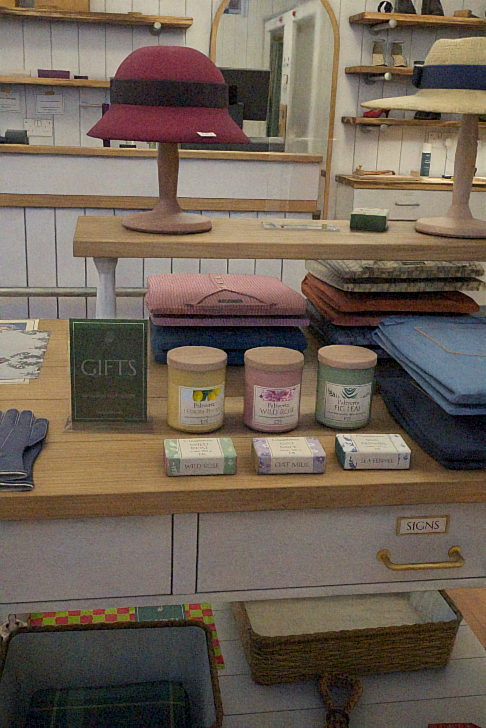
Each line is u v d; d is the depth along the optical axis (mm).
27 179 2560
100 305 1194
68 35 4274
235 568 1051
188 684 1499
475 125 1284
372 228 1325
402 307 1450
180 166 2620
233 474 1015
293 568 1064
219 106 1164
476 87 1190
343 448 1041
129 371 1130
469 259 1231
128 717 1370
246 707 1464
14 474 961
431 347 1157
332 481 1007
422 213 4484
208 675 1373
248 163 2651
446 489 1026
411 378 1285
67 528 997
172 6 4309
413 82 1259
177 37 4359
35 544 997
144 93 1129
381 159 4730
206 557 1039
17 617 1619
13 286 2669
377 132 4679
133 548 1019
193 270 2746
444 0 4515
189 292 1473
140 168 2603
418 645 1551
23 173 2552
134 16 4084
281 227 1322
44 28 4246
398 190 4424
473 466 1053
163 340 1406
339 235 1265
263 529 1040
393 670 1564
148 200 2637
